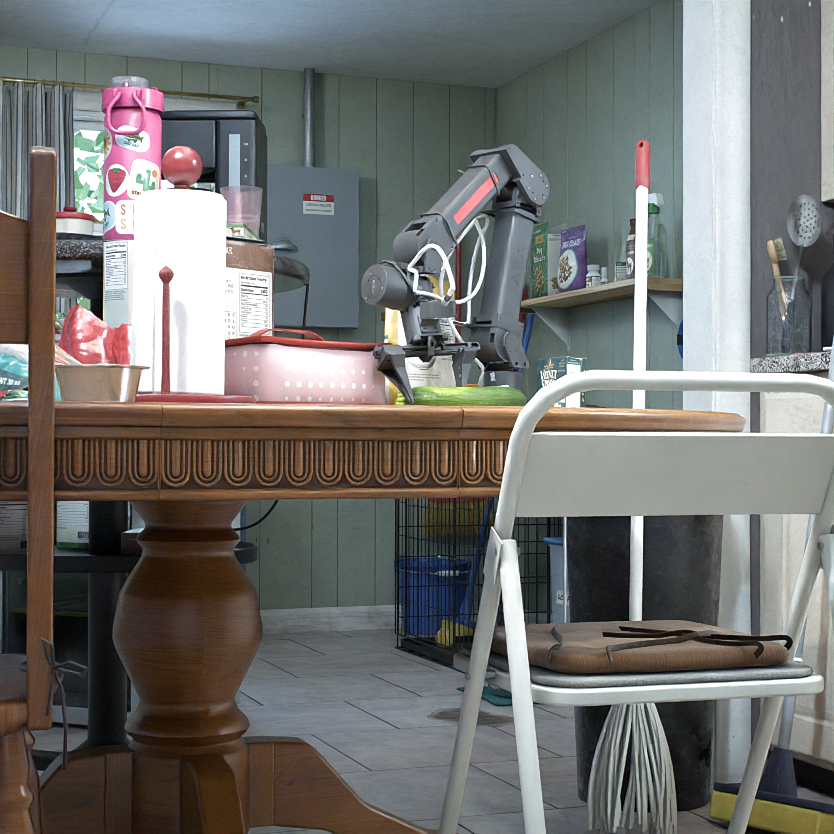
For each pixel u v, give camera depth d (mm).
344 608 6077
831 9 3435
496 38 5552
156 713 2275
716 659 1820
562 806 3145
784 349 3372
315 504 6049
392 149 6177
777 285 3367
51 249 1553
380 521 6138
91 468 1659
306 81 5993
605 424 1884
